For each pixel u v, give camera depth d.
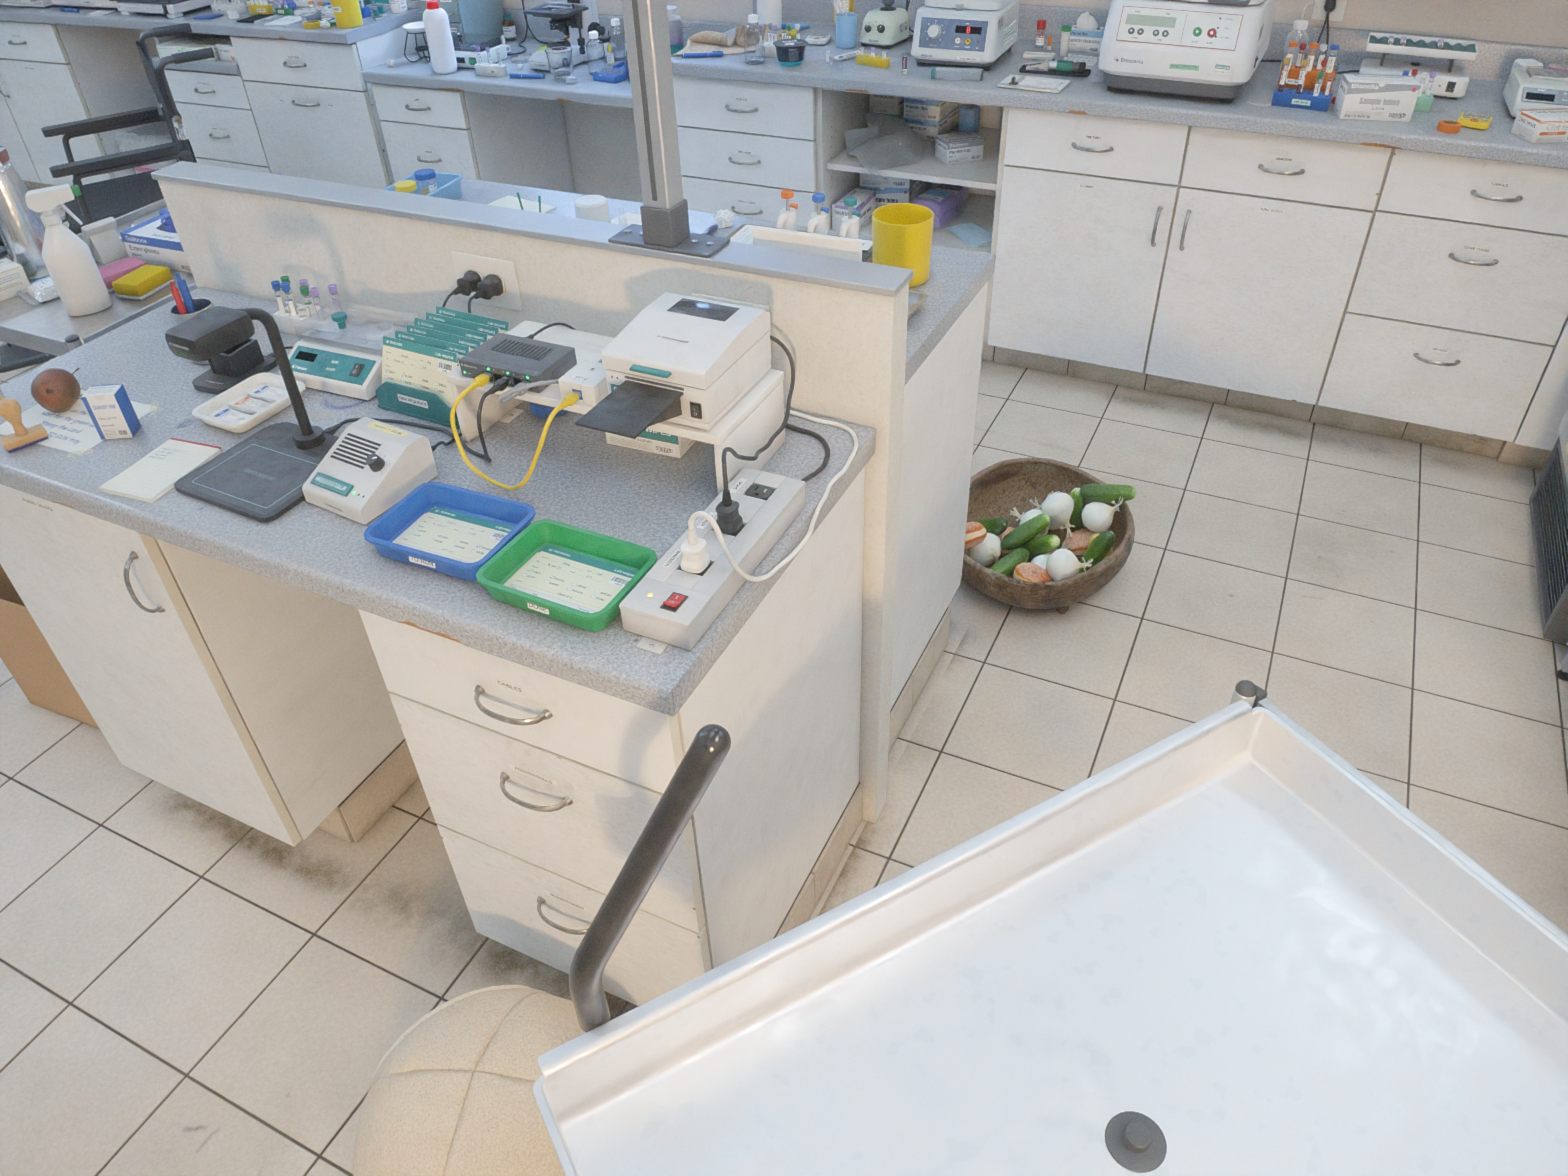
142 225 2.287
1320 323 2.986
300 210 1.844
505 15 4.134
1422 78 2.709
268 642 1.811
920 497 2.019
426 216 1.718
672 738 1.247
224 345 1.375
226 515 1.458
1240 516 2.901
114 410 1.599
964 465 2.276
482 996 1.553
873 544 1.716
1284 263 2.937
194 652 1.688
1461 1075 1.012
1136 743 2.281
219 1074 1.768
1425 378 2.945
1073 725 2.327
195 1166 1.651
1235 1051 1.041
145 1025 1.840
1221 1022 1.065
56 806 2.231
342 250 1.855
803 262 1.511
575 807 1.436
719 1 3.824
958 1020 1.078
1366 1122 0.982
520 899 1.683
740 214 3.595
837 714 1.827
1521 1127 0.971
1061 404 3.393
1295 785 1.280
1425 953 1.114
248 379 1.720
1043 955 1.131
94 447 1.613
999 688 2.422
